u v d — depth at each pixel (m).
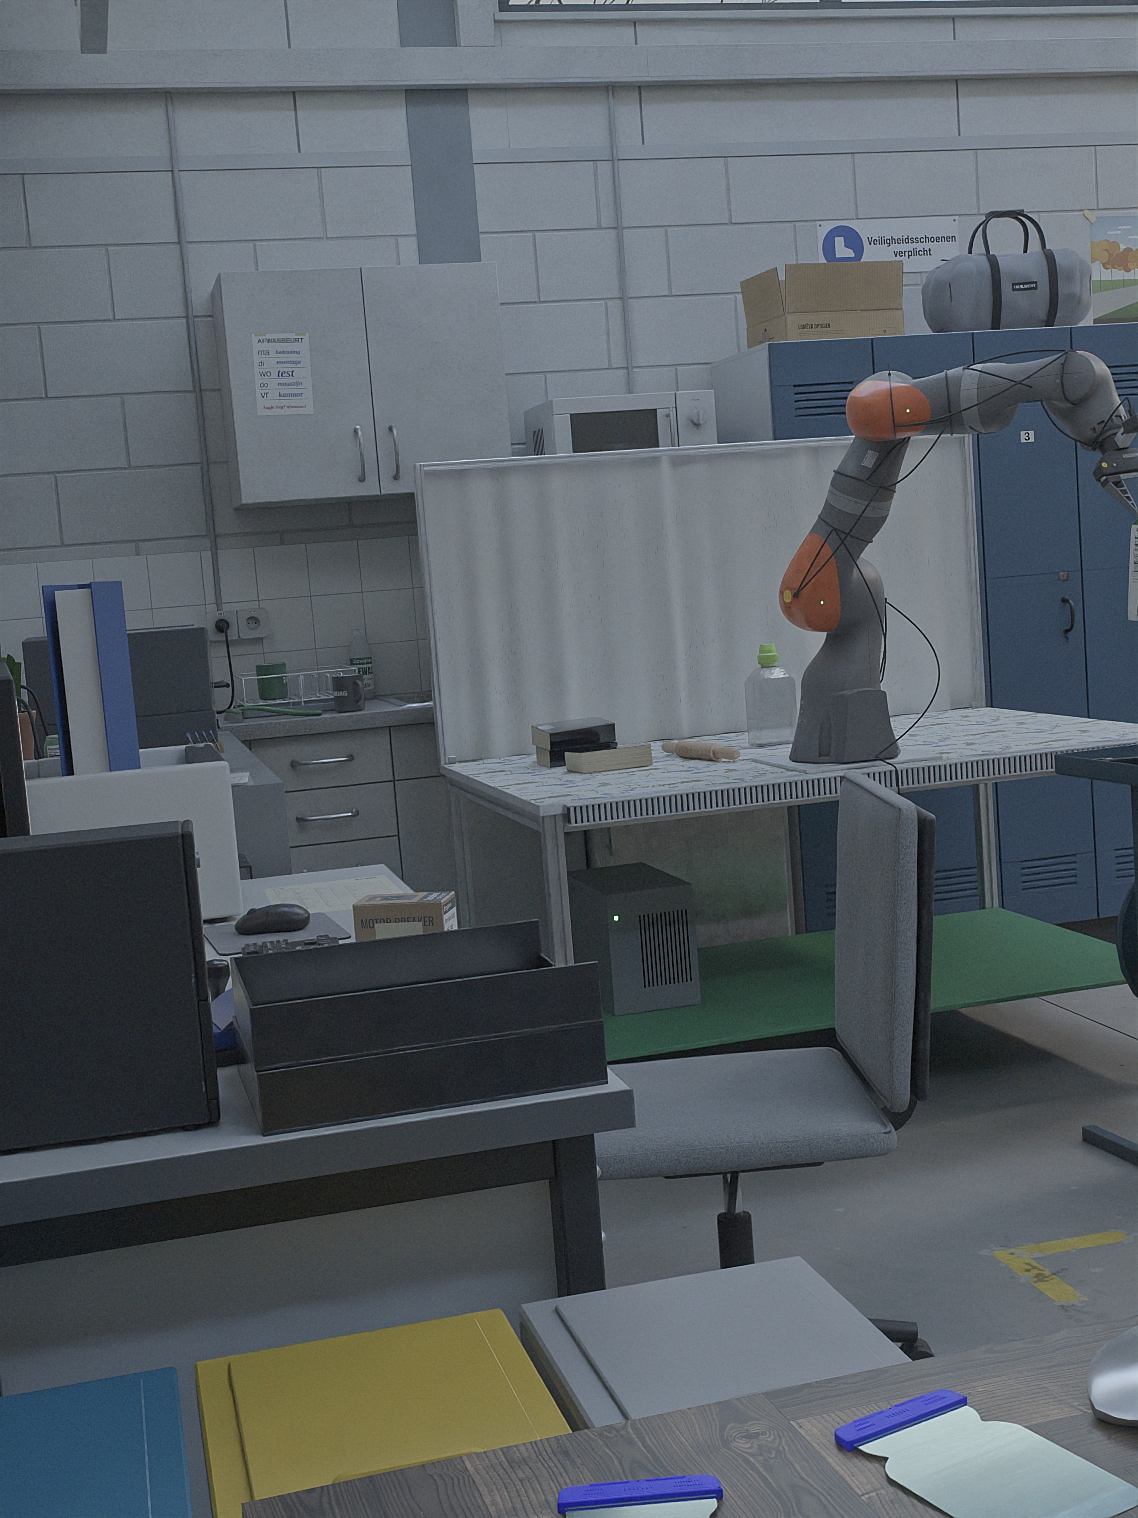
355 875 3.272
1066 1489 1.080
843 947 2.863
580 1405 1.548
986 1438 1.143
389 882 3.167
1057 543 5.332
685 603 4.869
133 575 5.214
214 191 5.187
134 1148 1.764
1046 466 5.304
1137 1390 1.182
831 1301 1.717
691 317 5.550
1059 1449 1.125
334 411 4.990
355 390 4.998
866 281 5.255
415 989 1.794
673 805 3.799
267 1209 1.788
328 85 5.185
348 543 5.352
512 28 5.350
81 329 5.132
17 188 5.062
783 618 4.946
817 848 5.232
